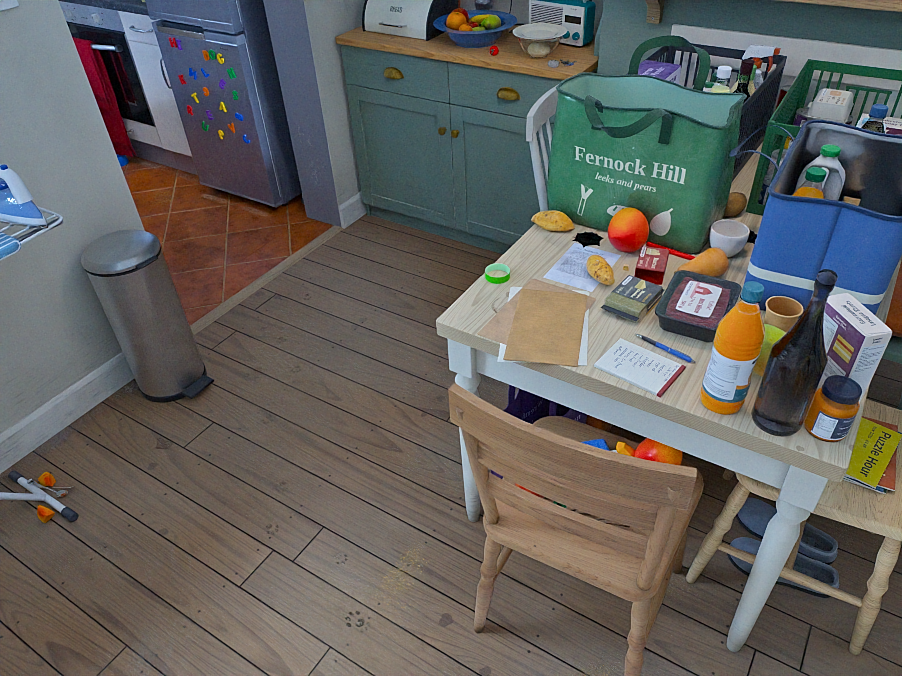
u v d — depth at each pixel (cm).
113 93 374.4
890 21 196.0
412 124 297.0
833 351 124.2
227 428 236.7
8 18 187.5
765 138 172.9
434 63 272.8
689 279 156.2
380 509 207.8
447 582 188.2
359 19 302.9
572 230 182.9
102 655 176.5
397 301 289.3
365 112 307.5
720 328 120.7
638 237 167.3
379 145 314.0
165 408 245.6
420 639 176.1
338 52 298.3
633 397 135.9
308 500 211.6
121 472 223.5
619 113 160.9
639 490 107.3
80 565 197.3
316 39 285.1
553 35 253.2
